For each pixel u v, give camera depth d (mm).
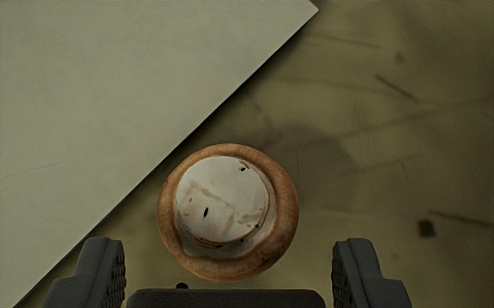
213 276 239
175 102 265
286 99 291
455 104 313
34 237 237
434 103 310
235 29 280
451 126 309
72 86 256
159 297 109
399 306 169
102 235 255
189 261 239
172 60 269
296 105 291
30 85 252
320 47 302
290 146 285
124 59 264
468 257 292
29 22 258
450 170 302
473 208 300
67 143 249
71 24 263
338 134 292
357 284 180
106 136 254
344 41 306
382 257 282
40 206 240
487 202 302
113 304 186
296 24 288
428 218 292
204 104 267
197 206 231
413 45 316
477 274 291
